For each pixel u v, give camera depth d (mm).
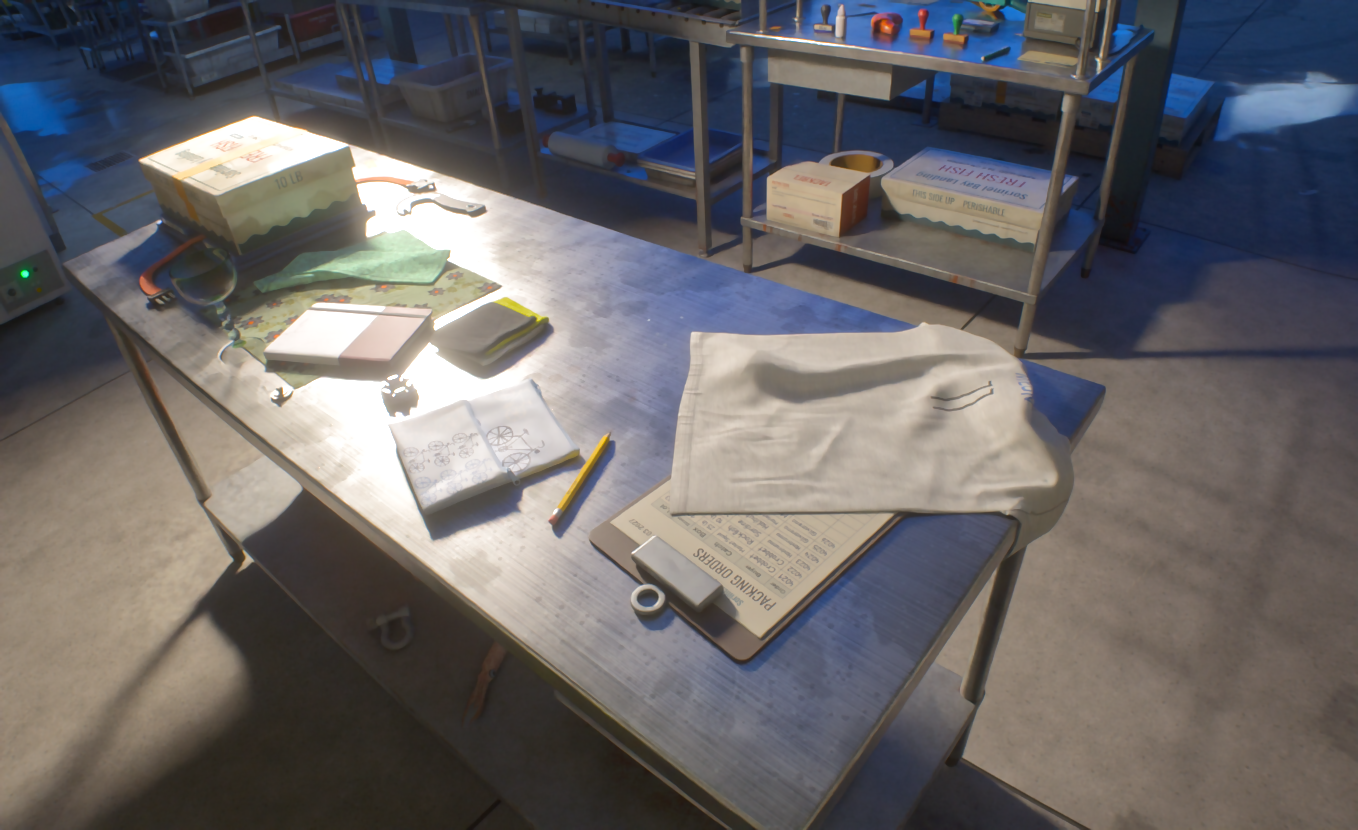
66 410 2736
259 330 1280
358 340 1199
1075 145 3814
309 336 1220
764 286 1277
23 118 6358
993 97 3977
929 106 4243
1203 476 2071
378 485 963
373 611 1638
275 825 1513
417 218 1594
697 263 1358
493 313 1245
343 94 4621
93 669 1831
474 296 1319
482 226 1543
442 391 1110
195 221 1539
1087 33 1949
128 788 1578
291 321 1295
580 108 4221
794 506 871
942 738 1329
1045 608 1793
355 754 1635
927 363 1058
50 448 2561
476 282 1357
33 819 1539
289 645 1870
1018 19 2528
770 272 3136
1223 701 1551
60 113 6342
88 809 1544
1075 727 1556
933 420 971
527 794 1308
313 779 1593
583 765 1342
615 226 3586
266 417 1092
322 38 6656
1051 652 1701
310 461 1009
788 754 657
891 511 858
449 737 1401
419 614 1623
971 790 1479
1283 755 1450
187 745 1662
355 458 1007
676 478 920
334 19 6797
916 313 2814
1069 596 1813
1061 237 2692
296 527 1852
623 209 3727
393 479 969
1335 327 2557
